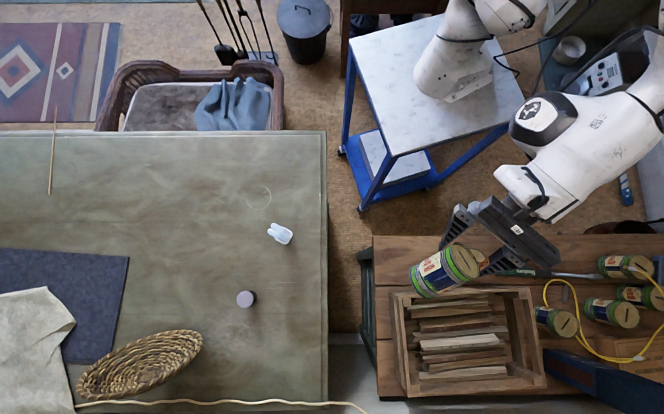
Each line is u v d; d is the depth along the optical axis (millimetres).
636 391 597
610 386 651
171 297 721
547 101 454
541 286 897
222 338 704
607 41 1954
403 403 841
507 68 882
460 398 869
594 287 897
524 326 877
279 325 710
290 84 1898
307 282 728
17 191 768
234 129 1429
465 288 841
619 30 1905
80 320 707
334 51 1941
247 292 674
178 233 749
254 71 1614
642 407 586
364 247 1712
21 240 745
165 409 677
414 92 872
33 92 1879
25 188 770
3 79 1895
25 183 772
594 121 400
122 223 754
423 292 556
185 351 642
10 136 798
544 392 845
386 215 1746
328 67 1920
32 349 689
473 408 808
